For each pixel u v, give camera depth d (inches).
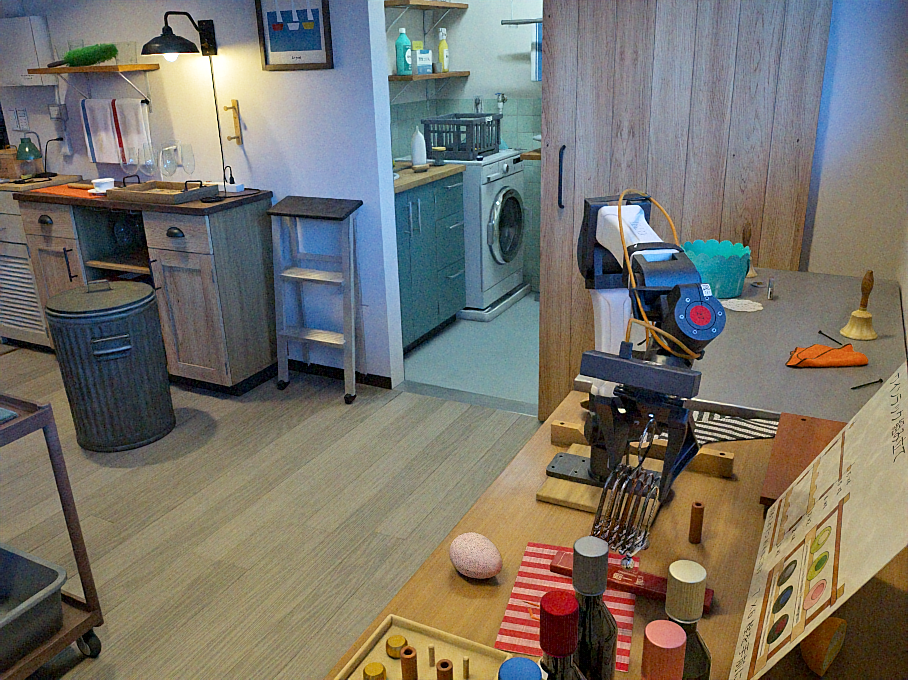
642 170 106.70
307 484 111.98
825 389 61.21
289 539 99.34
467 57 184.47
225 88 137.06
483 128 178.59
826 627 34.53
